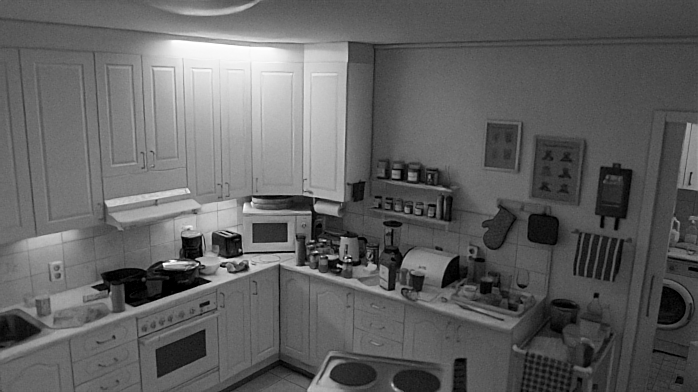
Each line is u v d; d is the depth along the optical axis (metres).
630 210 3.126
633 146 3.065
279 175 4.152
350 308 3.745
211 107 3.732
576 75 3.192
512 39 3.310
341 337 3.838
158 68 3.363
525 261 3.551
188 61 3.526
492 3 1.952
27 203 2.853
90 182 3.119
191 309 3.488
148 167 3.405
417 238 4.027
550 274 3.471
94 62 3.035
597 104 3.147
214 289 3.629
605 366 3.345
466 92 3.627
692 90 2.849
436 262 3.692
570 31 2.776
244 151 4.033
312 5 2.108
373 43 3.887
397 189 4.076
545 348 3.021
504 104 3.483
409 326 3.468
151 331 3.274
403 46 3.828
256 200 4.277
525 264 3.554
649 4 1.856
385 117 4.042
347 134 3.889
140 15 2.501
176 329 3.361
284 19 2.575
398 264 3.887
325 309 3.889
